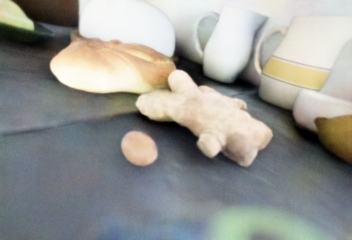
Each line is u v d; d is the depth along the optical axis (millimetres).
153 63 242
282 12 445
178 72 231
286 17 442
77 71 203
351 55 392
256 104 344
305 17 318
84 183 109
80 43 224
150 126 184
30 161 115
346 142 203
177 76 224
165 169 135
